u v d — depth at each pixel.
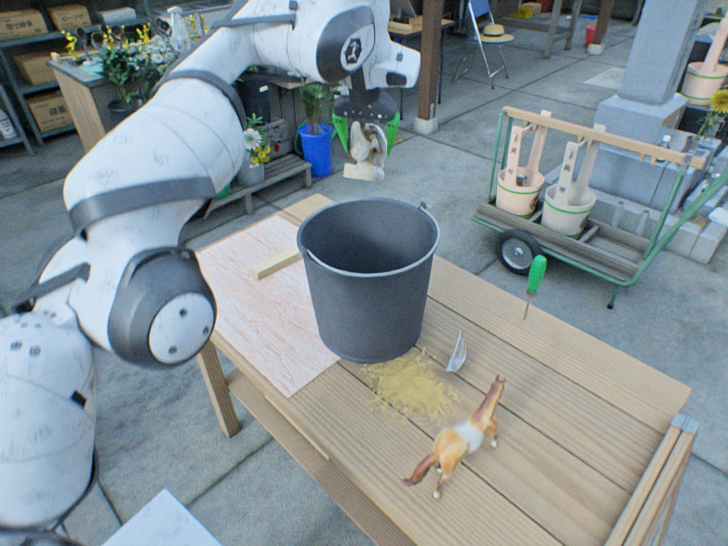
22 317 0.430
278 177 3.051
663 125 2.614
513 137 2.206
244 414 1.833
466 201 3.075
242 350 1.087
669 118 2.645
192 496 1.584
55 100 3.871
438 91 4.817
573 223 2.275
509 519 0.783
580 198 2.383
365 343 1.000
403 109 4.429
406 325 1.001
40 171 3.548
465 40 6.490
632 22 7.185
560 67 5.398
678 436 0.869
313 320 1.159
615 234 2.342
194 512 1.542
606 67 5.364
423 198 3.117
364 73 0.688
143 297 0.414
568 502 0.803
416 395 0.981
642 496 0.779
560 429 0.913
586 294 2.341
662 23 2.449
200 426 1.795
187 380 1.969
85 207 0.414
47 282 0.457
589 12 7.698
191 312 0.437
